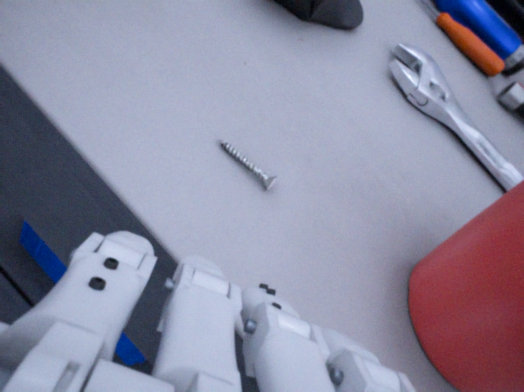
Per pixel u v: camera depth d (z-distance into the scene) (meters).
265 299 0.109
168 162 0.199
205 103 0.229
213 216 0.197
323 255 0.219
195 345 0.068
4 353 0.051
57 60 0.196
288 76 0.277
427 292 0.217
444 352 0.208
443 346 0.207
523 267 0.169
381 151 0.288
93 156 0.182
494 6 0.508
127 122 0.198
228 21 0.273
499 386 0.195
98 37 0.214
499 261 0.180
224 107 0.234
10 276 0.682
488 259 0.185
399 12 0.412
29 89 0.182
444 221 0.285
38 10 0.204
